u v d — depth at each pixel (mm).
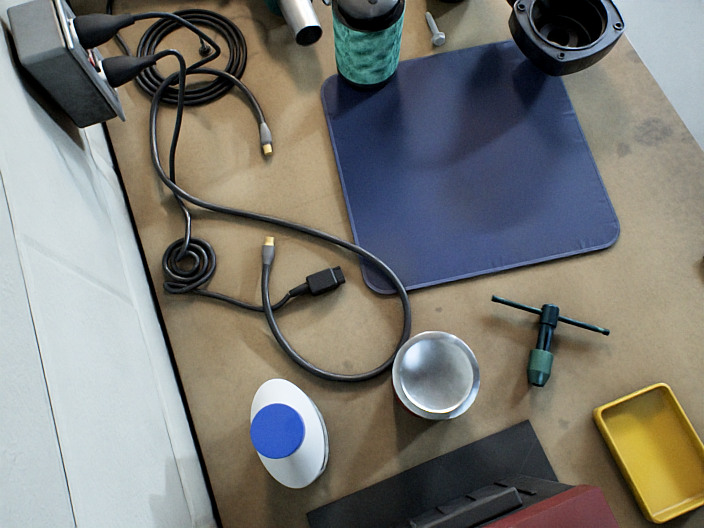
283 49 730
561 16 705
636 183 662
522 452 566
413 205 654
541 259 630
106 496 356
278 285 630
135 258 625
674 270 628
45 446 309
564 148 674
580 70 658
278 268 636
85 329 419
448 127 686
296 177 672
